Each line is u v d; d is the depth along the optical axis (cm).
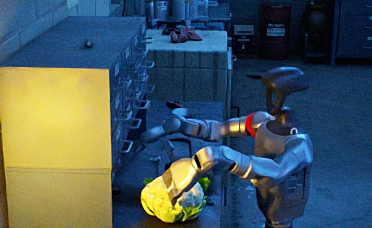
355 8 773.0
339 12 777.4
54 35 219.9
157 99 339.7
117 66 188.2
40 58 187.0
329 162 495.2
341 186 453.0
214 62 332.5
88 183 185.8
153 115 299.7
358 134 556.8
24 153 184.1
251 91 683.5
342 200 431.4
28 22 211.6
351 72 765.5
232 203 425.5
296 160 191.8
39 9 223.6
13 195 188.0
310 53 814.8
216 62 332.4
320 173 474.7
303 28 834.0
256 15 854.2
